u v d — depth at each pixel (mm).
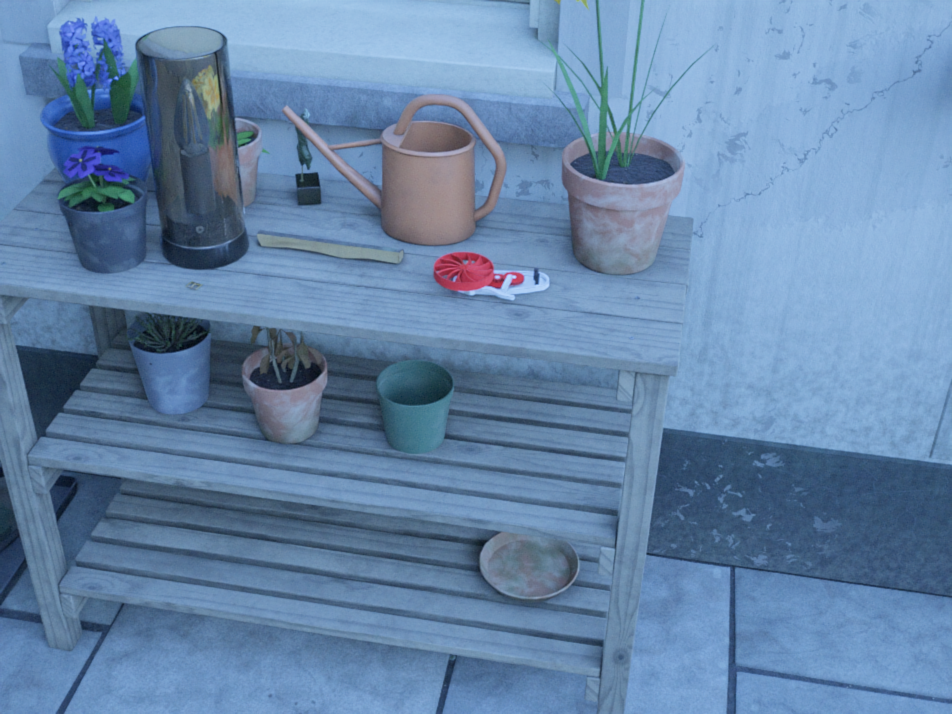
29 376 2425
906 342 2034
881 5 1740
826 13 1760
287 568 2132
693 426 2207
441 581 2099
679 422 2208
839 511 2250
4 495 2398
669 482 2284
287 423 1913
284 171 2066
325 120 1942
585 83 1880
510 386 2082
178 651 2172
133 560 2125
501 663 2163
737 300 2047
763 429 2183
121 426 1976
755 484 2250
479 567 2135
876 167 1874
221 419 1995
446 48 1895
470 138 1794
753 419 2175
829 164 1885
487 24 1952
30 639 2187
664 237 1858
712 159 1915
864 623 2253
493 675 2142
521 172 1987
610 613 1873
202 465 1903
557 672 2148
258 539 2195
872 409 2119
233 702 2083
